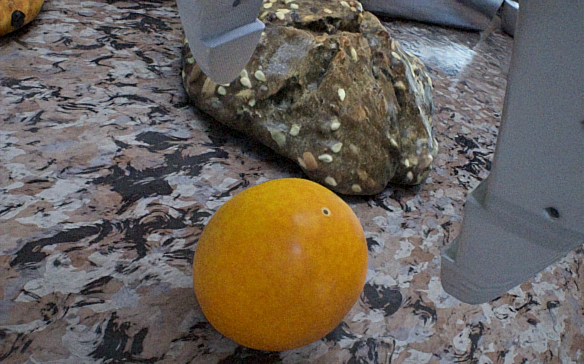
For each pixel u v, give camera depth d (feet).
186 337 0.336
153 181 0.445
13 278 0.313
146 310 0.339
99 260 0.355
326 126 0.514
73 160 0.424
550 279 0.583
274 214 0.290
